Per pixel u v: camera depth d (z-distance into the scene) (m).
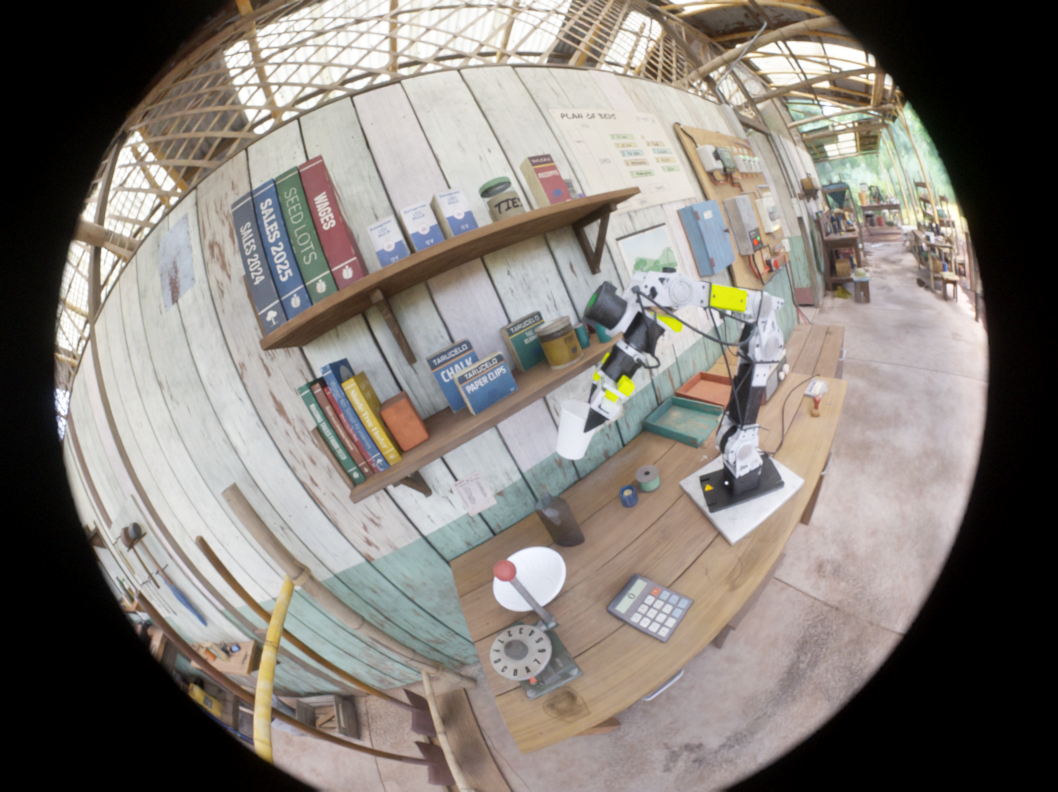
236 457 0.503
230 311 0.475
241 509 0.425
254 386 0.524
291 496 0.575
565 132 0.760
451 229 0.512
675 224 0.977
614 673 0.299
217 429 0.475
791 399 0.674
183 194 0.315
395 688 0.732
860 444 0.787
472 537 0.787
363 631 0.553
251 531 0.429
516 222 0.512
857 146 2.199
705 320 1.089
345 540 0.641
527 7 0.640
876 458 0.632
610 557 0.573
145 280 0.291
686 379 1.067
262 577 0.516
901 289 1.139
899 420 0.598
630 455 0.891
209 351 0.454
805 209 1.968
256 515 0.463
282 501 0.564
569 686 0.301
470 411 0.603
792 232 2.089
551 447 0.853
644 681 0.259
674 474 0.719
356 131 0.536
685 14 0.930
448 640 0.792
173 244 0.338
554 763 0.289
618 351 0.454
